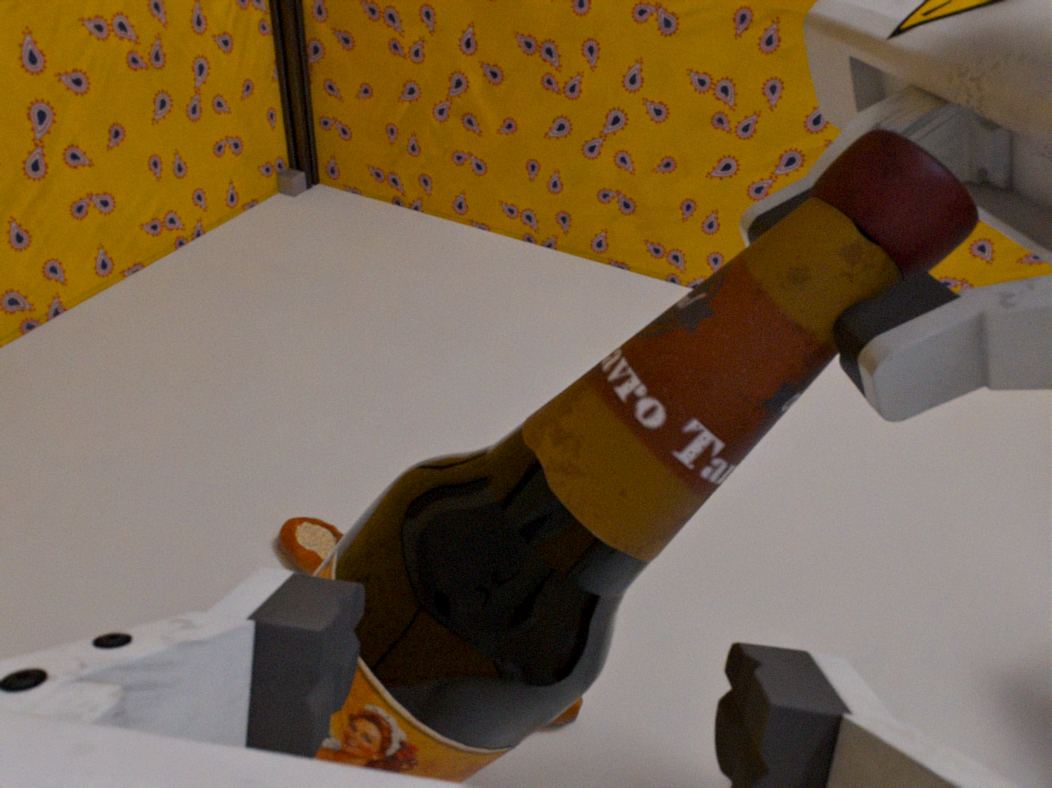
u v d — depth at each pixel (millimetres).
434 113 840
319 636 78
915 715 447
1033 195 138
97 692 59
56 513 492
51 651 65
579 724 418
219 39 750
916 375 110
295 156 923
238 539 493
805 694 78
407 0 770
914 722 444
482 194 883
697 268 837
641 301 817
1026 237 134
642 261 858
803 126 701
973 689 467
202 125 766
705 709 434
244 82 806
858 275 117
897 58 149
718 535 547
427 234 886
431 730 135
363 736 139
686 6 675
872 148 115
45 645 418
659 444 125
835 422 678
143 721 68
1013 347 105
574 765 399
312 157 932
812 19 181
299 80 854
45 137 601
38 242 626
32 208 610
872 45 157
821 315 118
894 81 169
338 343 685
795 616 496
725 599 501
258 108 842
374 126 881
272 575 90
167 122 720
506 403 643
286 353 664
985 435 690
